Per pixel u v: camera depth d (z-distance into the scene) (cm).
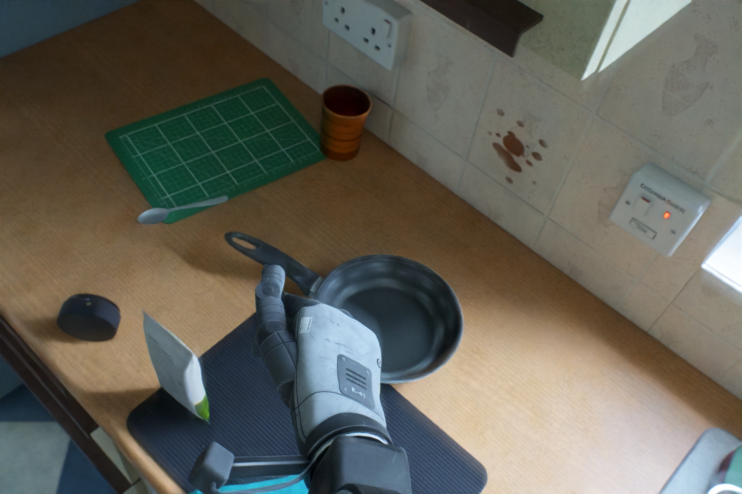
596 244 99.5
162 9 137.4
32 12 124.6
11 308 96.2
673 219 84.0
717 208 83.3
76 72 124.8
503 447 90.2
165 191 110.2
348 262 100.7
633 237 94.2
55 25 129.1
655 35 77.0
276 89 126.5
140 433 87.1
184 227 106.7
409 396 93.2
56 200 107.7
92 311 88.4
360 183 115.1
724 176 80.4
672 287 94.3
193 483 42.3
